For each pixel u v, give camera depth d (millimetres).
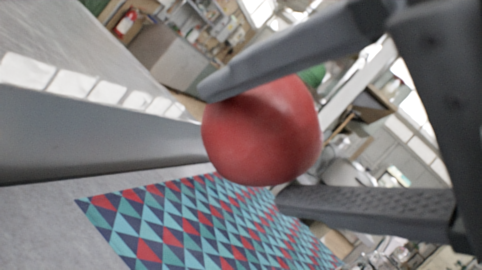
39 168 225
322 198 159
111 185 291
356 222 138
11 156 192
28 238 174
